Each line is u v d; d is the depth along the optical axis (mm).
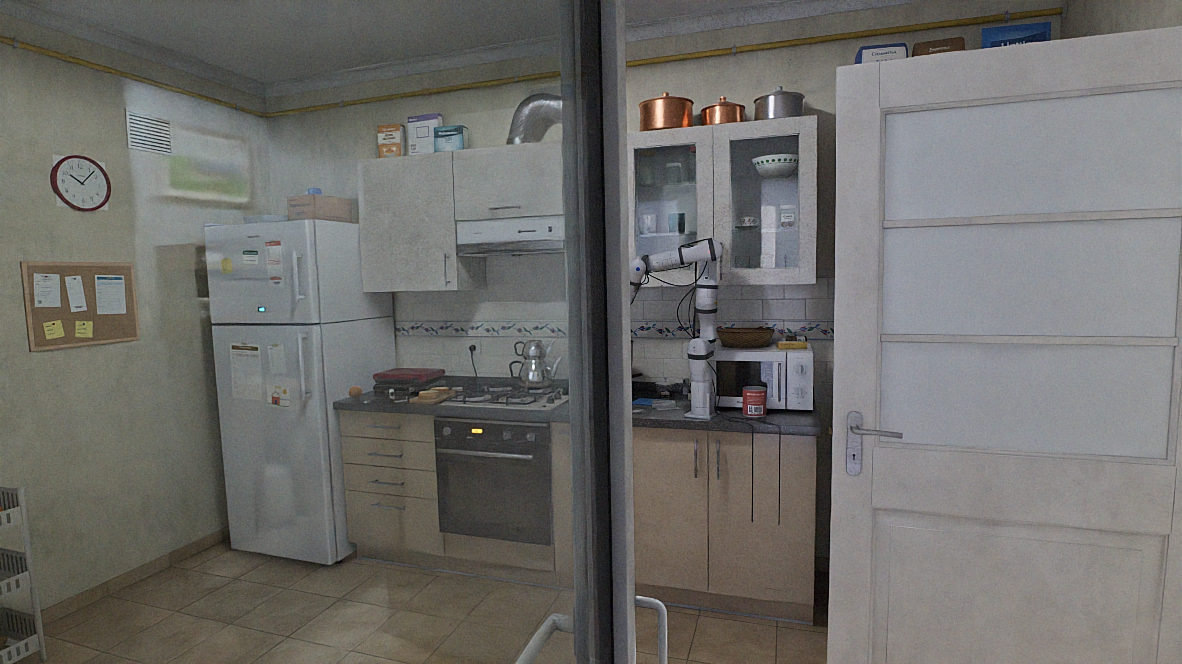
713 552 2638
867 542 1860
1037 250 1642
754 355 2691
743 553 2597
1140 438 1596
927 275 1746
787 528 2529
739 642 2490
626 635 750
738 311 3070
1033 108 1613
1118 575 1631
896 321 1787
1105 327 1601
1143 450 1595
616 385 723
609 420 730
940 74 1670
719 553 2630
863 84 1742
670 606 2781
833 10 2793
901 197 1751
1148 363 1574
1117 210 1560
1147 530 1595
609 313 717
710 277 2582
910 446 1796
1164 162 1520
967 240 1700
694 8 2877
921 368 1775
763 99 2698
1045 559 1692
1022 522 1706
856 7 2762
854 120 1760
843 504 1875
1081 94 1565
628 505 743
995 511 1725
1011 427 1705
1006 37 2370
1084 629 1672
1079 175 1590
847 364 1832
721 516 2611
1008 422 1706
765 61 2914
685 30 3009
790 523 2523
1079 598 1670
